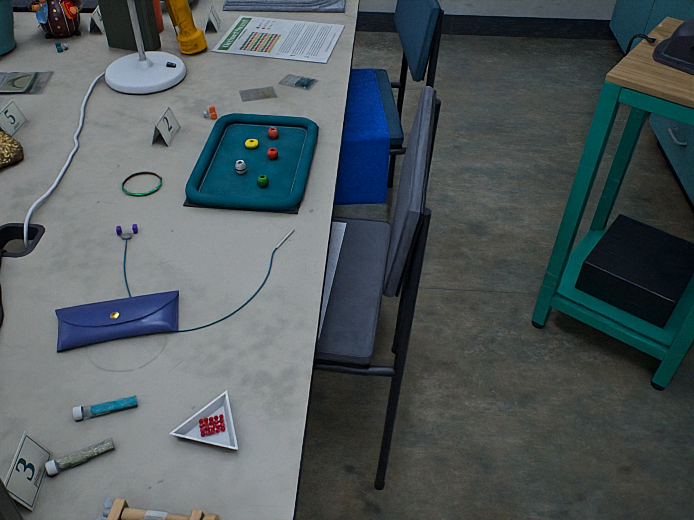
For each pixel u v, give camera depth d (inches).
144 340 34.65
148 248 40.07
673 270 66.94
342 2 68.82
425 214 38.95
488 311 75.89
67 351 34.06
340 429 64.09
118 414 31.24
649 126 106.55
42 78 56.22
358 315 50.49
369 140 69.42
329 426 64.33
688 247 69.60
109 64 58.25
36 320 35.65
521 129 105.59
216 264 39.05
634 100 53.07
